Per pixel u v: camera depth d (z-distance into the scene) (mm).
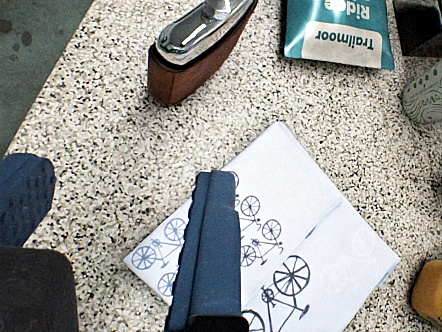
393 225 426
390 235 422
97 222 321
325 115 427
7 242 88
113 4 369
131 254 311
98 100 344
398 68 481
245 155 363
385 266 397
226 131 381
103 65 352
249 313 341
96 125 338
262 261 350
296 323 353
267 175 370
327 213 386
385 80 469
